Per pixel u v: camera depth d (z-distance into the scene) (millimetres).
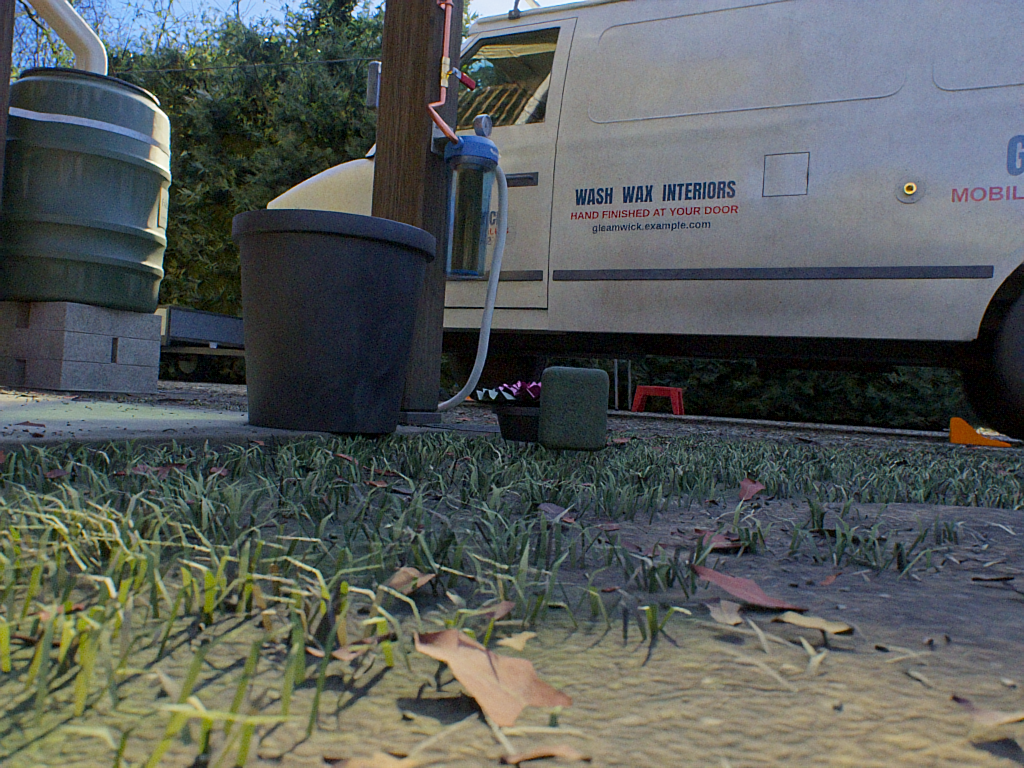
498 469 977
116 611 300
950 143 3118
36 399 1794
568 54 3929
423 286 1837
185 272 11106
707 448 1692
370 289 1296
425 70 1820
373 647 298
